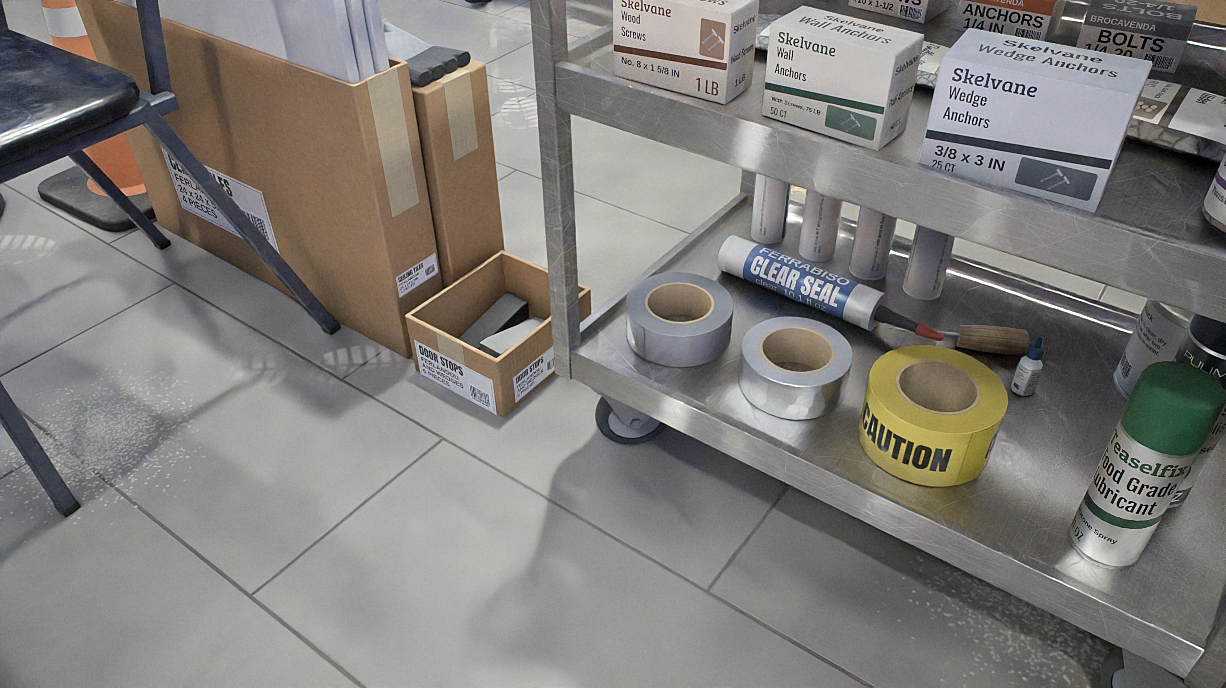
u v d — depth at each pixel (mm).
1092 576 838
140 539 1090
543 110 892
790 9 1011
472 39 2310
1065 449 962
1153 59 864
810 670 944
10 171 937
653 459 1178
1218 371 795
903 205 713
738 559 1054
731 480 1148
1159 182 706
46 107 960
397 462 1181
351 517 1111
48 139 943
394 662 958
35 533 1099
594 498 1129
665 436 1210
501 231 1387
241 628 993
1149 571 841
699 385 1048
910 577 1032
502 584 1032
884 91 720
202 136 1365
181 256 1561
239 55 1189
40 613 1011
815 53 743
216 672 953
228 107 1275
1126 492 790
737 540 1075
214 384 1304
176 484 1157
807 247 1232
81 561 1066
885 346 1097
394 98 1133
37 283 1505
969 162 701
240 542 1084
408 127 1170
